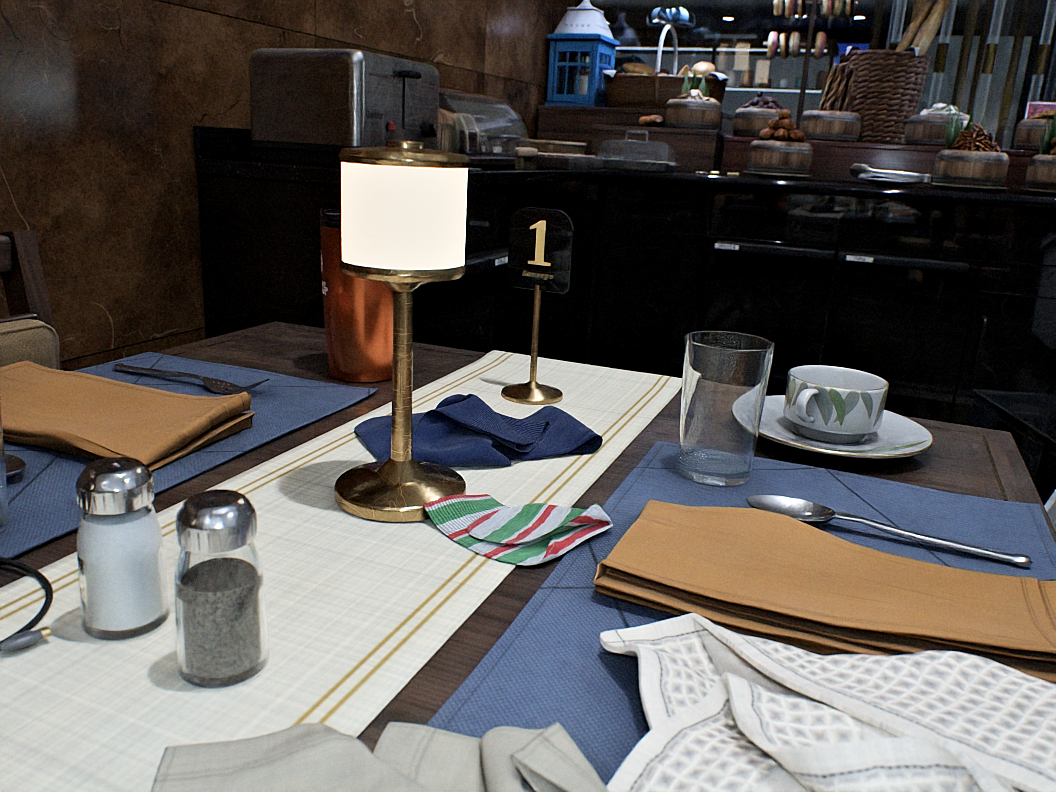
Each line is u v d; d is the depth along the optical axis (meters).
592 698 0.400
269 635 0.439
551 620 0.464
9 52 1.279
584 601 0.486
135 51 1.488
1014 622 0.458
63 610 0.450
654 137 2.784
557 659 0.429
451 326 1.843
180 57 1.583
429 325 1.749
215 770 0.340
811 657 0.406
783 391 2.618
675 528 0.549
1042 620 0.462
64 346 1.447
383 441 0.709
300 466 0.661
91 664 0.407
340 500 0.588
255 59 1.578
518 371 0.974
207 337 1.750
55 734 0.360
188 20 1.587
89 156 1.435
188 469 0.640
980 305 2.357
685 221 2.608
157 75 1.540
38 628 0.433
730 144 2.768
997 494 0.687
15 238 0.943
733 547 0.534
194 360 0.939
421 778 0.341
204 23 1.624
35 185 1.352
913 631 0.431
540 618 0.466
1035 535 0.606
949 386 2.437
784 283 2.541
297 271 1.626
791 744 0.338
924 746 0.295
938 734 0.334
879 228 2.407
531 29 3.024
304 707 0.384
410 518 0.573
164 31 1.539
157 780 0.333
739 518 0.563
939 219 2.345
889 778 0.293
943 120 2.531
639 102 3.009
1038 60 2.977
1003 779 0.309
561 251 0.828
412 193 0.520
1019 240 2.285
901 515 0.629
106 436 0.649
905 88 2.753
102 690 0.389
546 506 0.588
